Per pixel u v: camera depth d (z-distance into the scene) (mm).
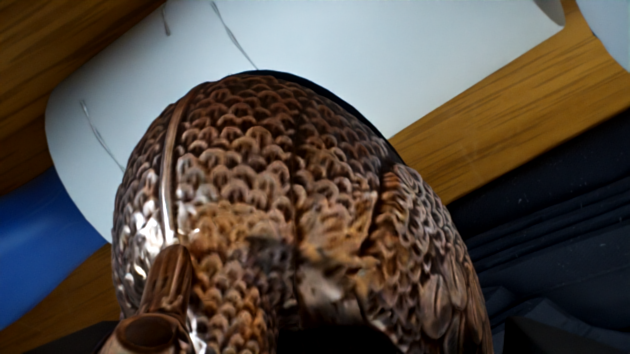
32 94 267
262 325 80
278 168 83
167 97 218
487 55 208
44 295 273
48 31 254
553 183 289
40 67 261
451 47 204
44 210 251
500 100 286
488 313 288
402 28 201
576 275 286
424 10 199
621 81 286
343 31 203
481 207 298
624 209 272
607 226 273
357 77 208
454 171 304
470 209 300
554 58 277
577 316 312
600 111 293
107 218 230
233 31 212
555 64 279
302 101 91
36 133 276
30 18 251
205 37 215
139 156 88
